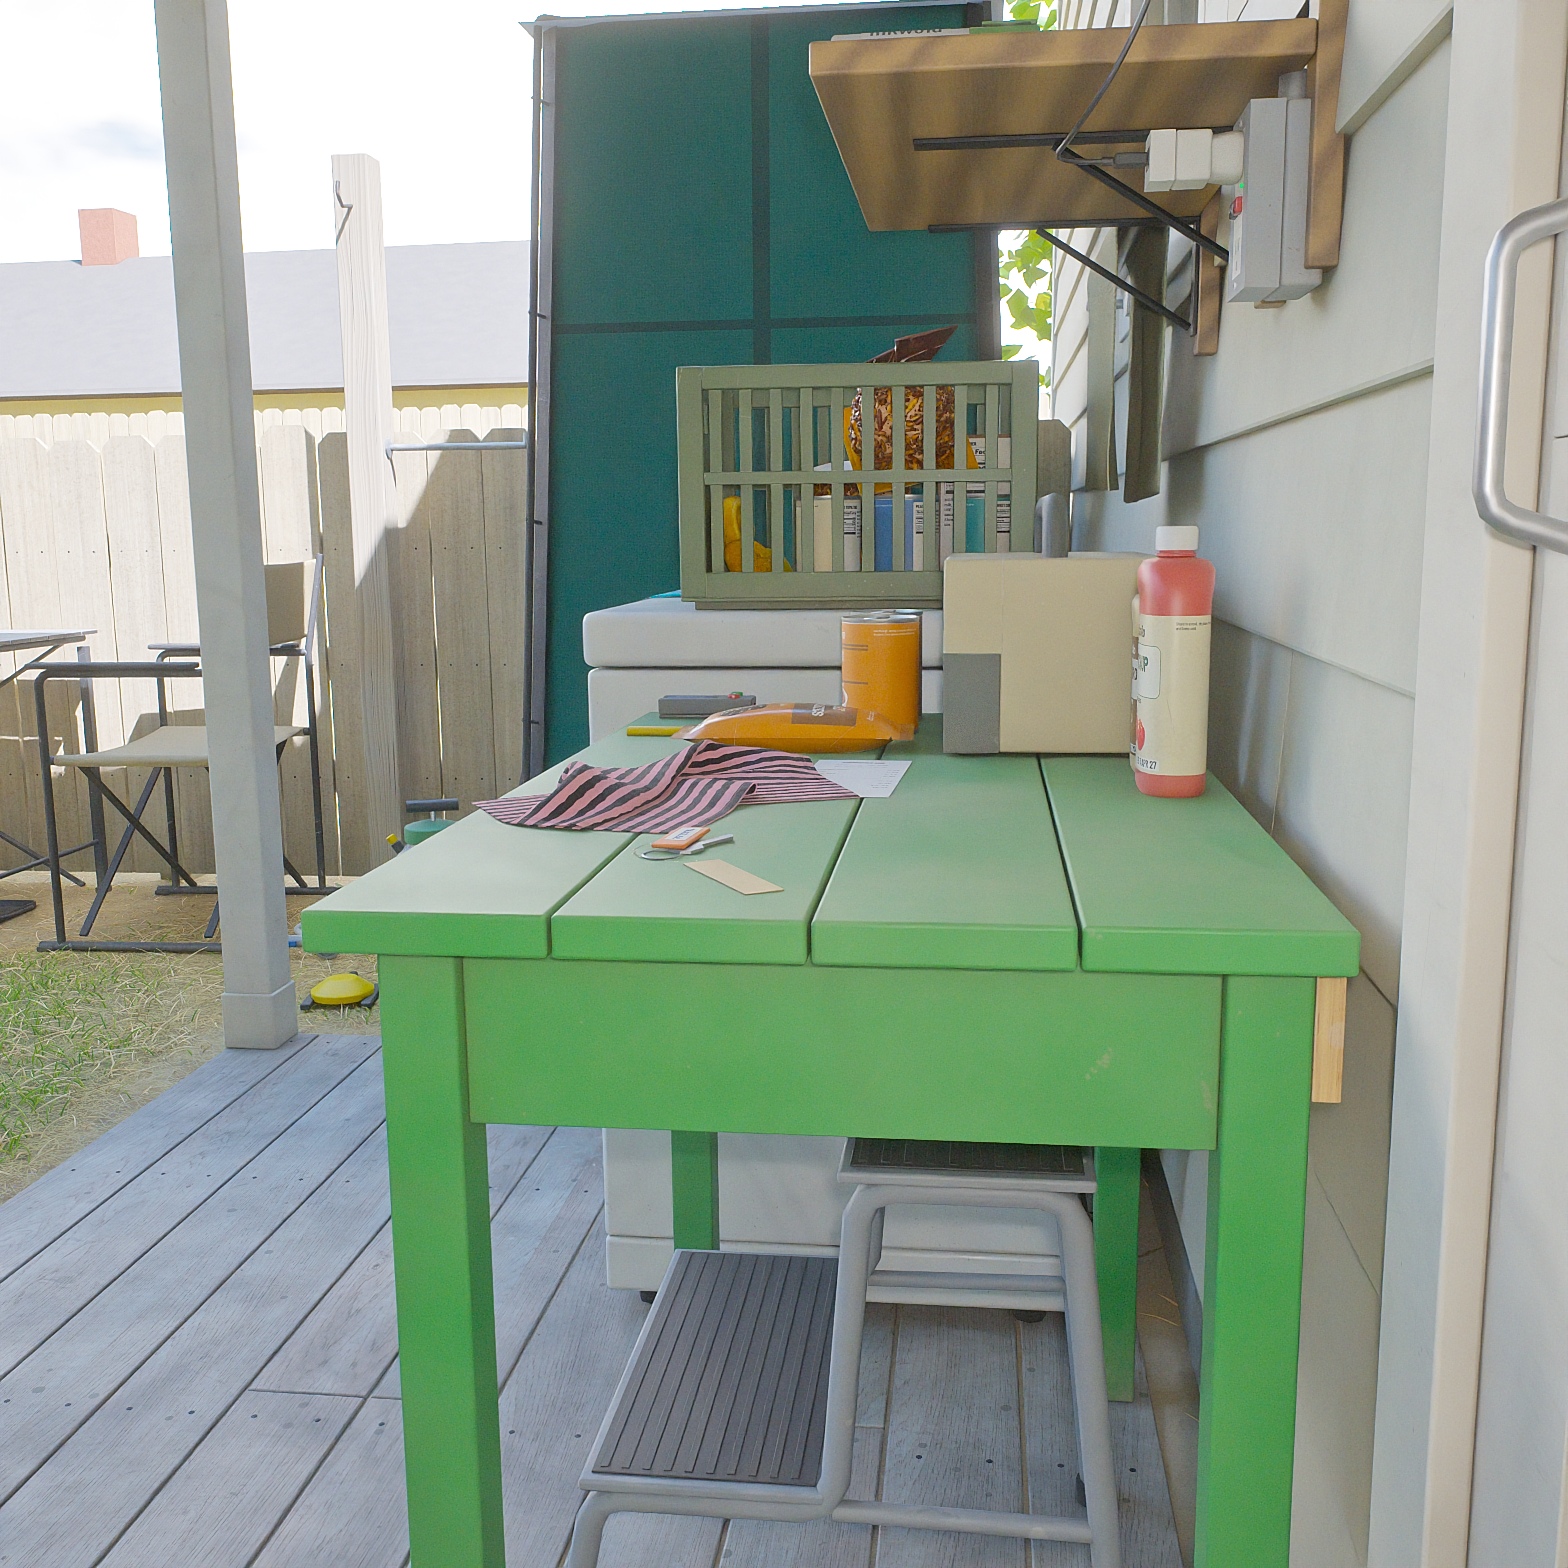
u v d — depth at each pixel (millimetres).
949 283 2805
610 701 1772
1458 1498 687
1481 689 630
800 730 1376
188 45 2599
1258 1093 817
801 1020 853
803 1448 1190
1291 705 1144
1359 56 929
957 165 1272
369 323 3795
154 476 4077
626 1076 870
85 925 3625
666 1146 1852
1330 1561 988
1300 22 974
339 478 4018
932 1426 1655
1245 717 1328
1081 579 1315
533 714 3013
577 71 2839
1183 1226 1650
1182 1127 837
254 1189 2268
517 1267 2021
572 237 2877
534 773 3022
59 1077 2772
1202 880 880
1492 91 617
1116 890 858
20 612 4183
